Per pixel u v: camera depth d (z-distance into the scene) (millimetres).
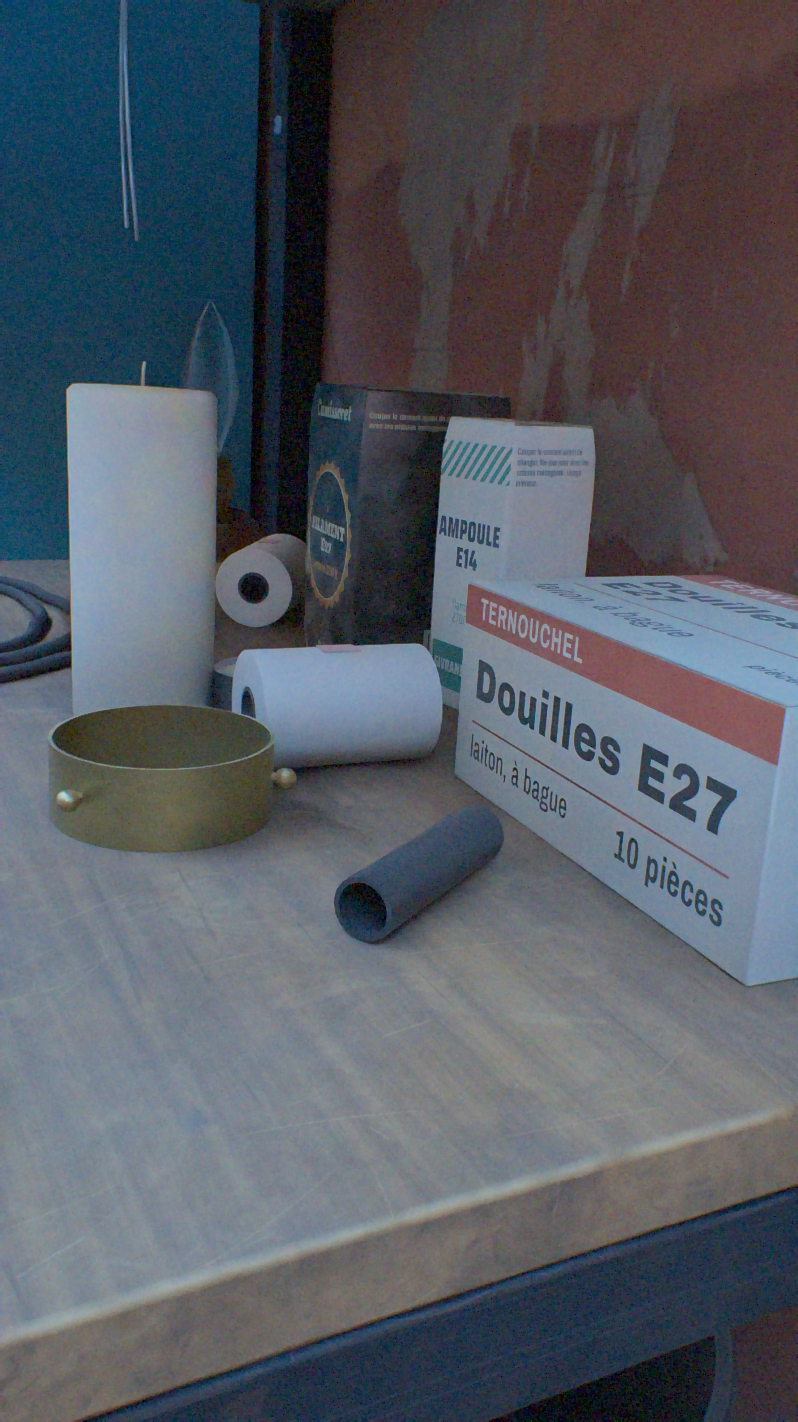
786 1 393
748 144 411
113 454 378
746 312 416
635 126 462
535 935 273
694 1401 391
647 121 456
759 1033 238
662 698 276
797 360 397
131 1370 166
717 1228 212
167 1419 169
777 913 253
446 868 281
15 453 762
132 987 241
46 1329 158
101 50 725
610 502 491
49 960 250
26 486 770
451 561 442
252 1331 173
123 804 303
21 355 749
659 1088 217
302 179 704
